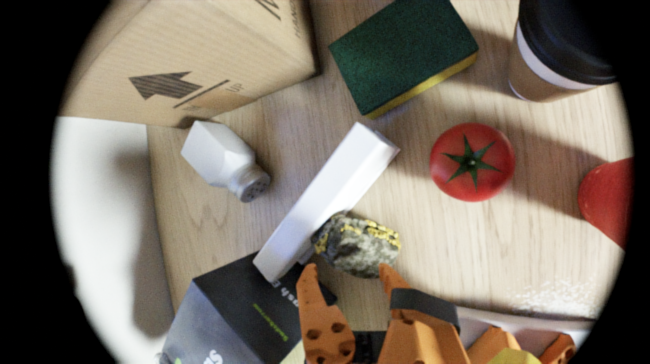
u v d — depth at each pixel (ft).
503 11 0.610
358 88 0.675
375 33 0.644
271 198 0.931
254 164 0.871
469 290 0.680
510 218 0.634
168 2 0.388
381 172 0.753
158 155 1.205
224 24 0.487
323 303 0.430
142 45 0.480
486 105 0.645
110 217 1.045
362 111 0.677
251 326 0.578
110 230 1.036
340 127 0.811
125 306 1.029
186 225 1.136
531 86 0.460
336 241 0.610
